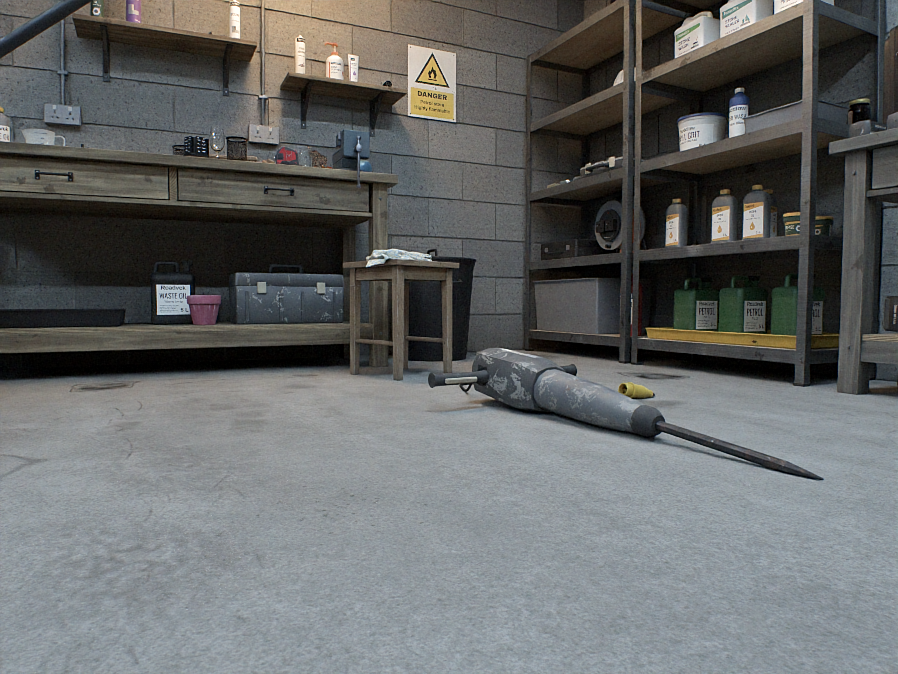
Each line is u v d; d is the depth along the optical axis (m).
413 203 3.543
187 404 1.803
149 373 2.580
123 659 0.507
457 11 3.587
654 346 2.874
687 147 2.819
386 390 2.109
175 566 0.693
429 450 1.256
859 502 0.914
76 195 2.316
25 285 2.751
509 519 0.855
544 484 1.021
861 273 1.981
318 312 2.898
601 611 0.596
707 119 2.756
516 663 0.509
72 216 2.822
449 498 0.947
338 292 2.931
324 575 0.676
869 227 1.983
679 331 2.777
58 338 2.319
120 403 1.812
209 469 1.102
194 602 0.609
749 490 0.981
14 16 2.667
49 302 2.797
